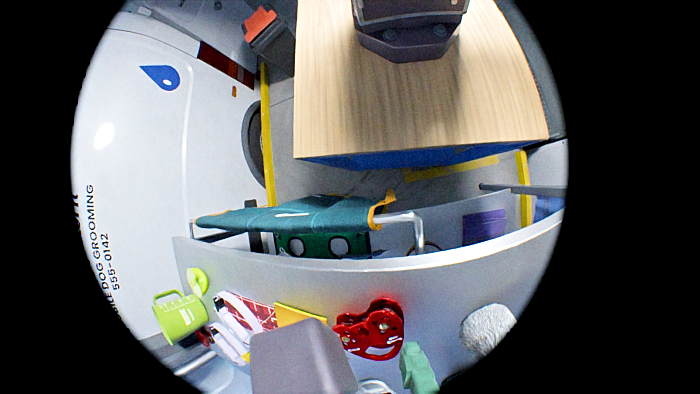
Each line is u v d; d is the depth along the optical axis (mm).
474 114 214
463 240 490
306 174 1141
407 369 64
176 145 688
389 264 192
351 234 688
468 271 139
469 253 149
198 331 329
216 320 323
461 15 167
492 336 67
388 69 281
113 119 387
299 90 358
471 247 159
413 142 257
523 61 157
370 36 254
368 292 187
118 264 311
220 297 291
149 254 457
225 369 491
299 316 215
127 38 381
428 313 150
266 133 1256
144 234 463
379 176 946
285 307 228
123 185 418
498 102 192
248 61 1347
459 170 759
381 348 160
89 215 250
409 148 260
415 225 218
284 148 1235
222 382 416
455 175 768
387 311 149
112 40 309
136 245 414
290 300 233
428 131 247
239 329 266
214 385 364
